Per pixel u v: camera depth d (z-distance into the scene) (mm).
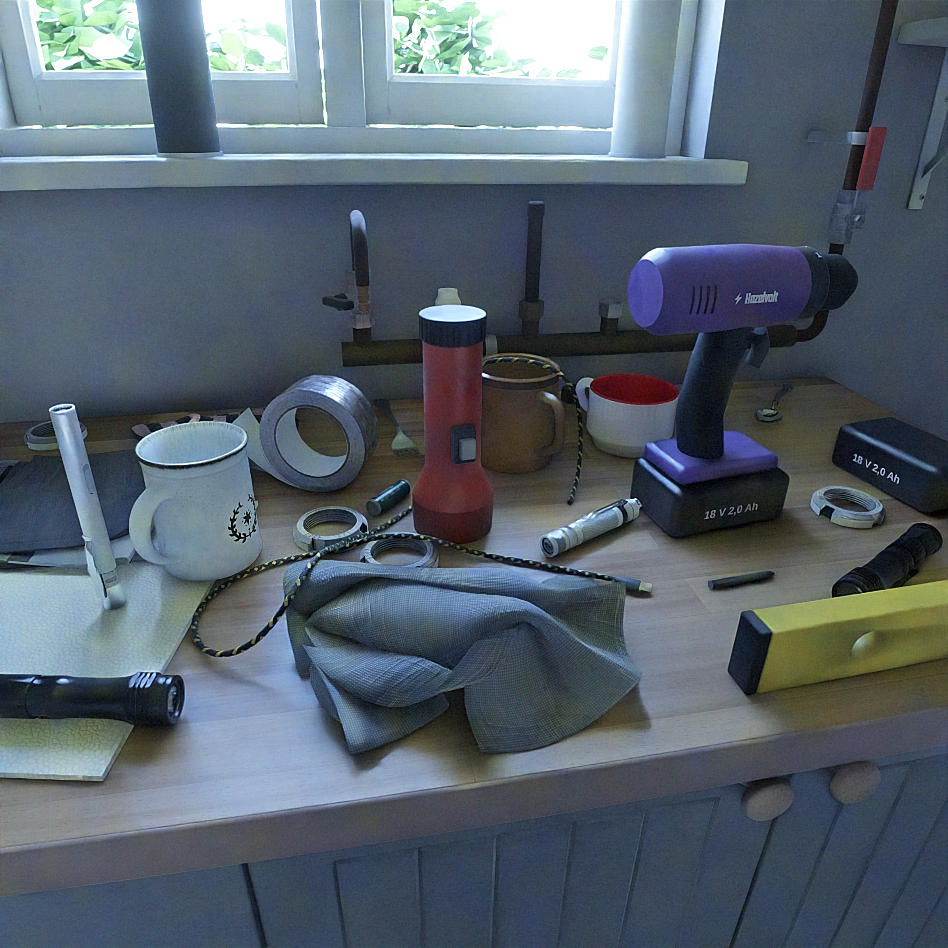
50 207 688
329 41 720
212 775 359
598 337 762
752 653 402
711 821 464
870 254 881
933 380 990
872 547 563
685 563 540
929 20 721
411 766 367
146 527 446
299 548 552
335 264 766
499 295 816
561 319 844
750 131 784
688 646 454
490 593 436
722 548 560
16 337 736
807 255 515
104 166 639
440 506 546
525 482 658
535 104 834
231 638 455
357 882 421
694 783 390
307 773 362
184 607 477
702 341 535
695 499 554
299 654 429
